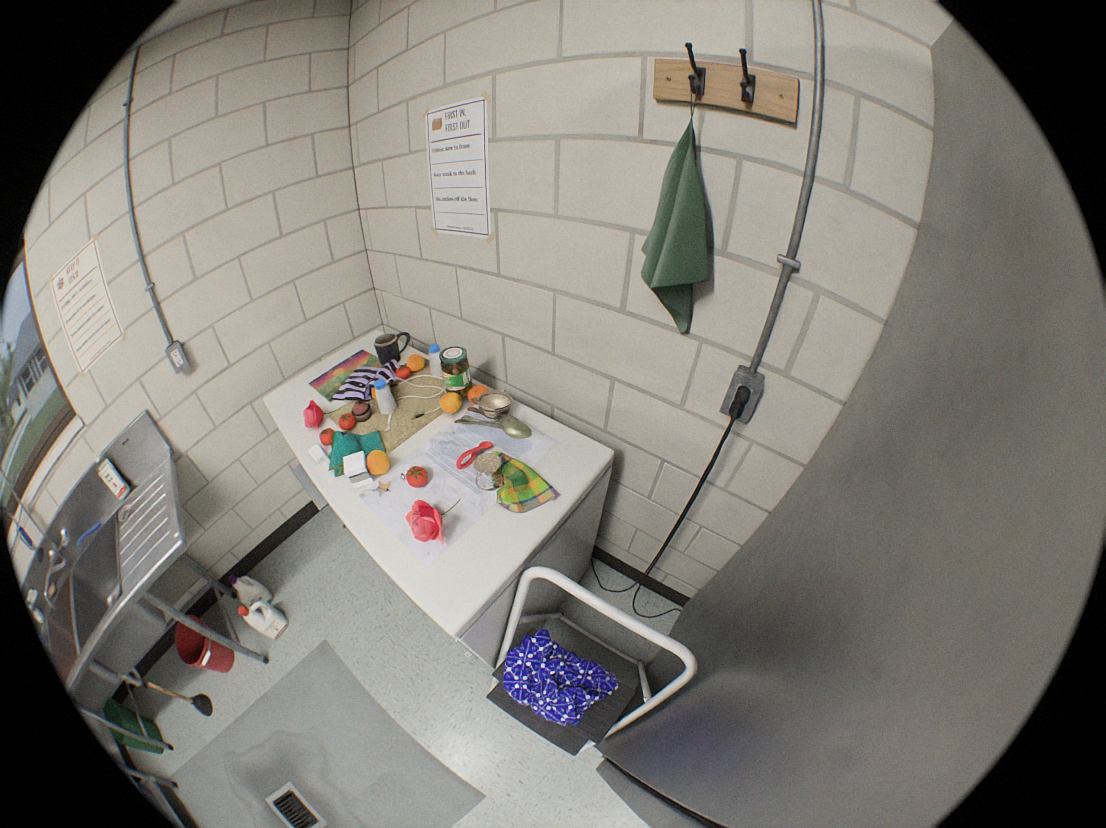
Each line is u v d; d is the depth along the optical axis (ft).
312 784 1.904
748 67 1.053
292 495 4.940
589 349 3.108
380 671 3.621
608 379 3.170
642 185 1.987
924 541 0.542
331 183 3.457
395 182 3.305
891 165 0.923
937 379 0.717
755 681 1.061
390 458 3.026
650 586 4.788
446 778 2.554
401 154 2.998
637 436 3.335
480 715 3.342
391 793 2.199
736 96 1.224
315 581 4.500
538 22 1.440
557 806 2.354
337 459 2.849
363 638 3.954
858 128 0.929
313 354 4.489
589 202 2.284
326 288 4.226
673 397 2.838
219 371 3.219
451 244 3.380
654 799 0.882
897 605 0.527
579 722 2.340
